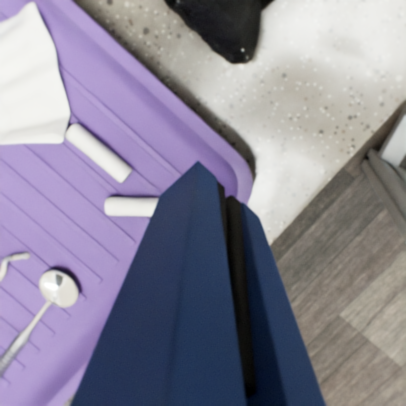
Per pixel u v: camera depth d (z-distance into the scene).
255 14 0.247
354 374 1.308
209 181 0.069
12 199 0.323
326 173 0.294
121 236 0.317
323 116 0.287
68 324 0.338
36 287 0.334
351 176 1.194
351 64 0.279
